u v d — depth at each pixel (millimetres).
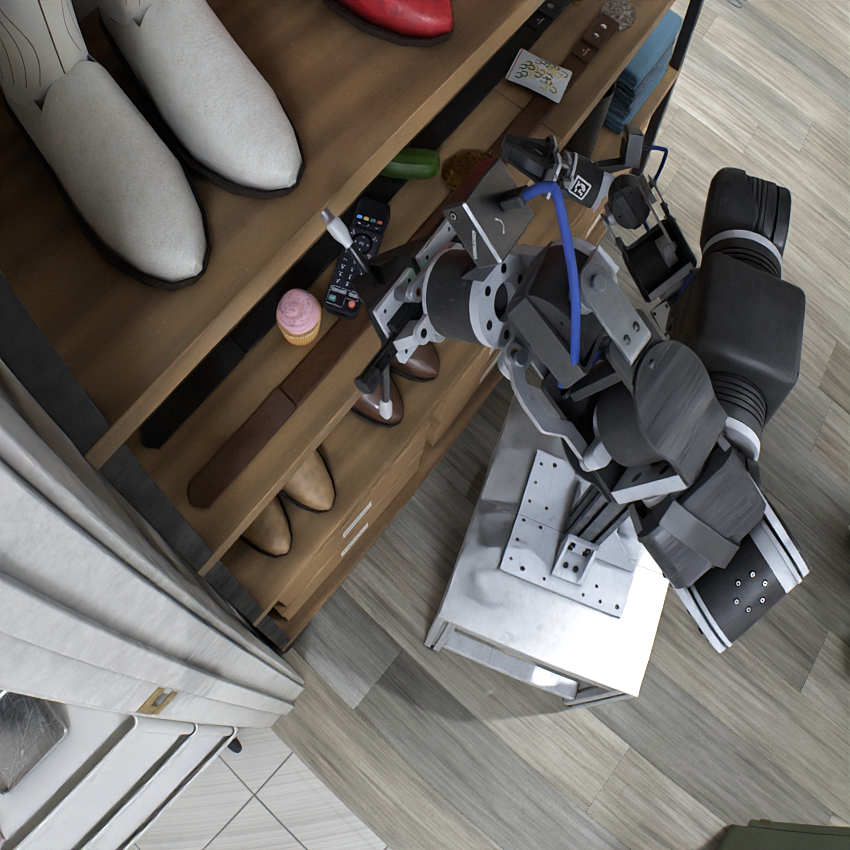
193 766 1367
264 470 916
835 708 1429
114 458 565
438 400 1411
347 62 717
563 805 1406
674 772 1415
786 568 396
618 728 1488
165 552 1027
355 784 1460
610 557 1225
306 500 1290
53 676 469
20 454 334
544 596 1238
